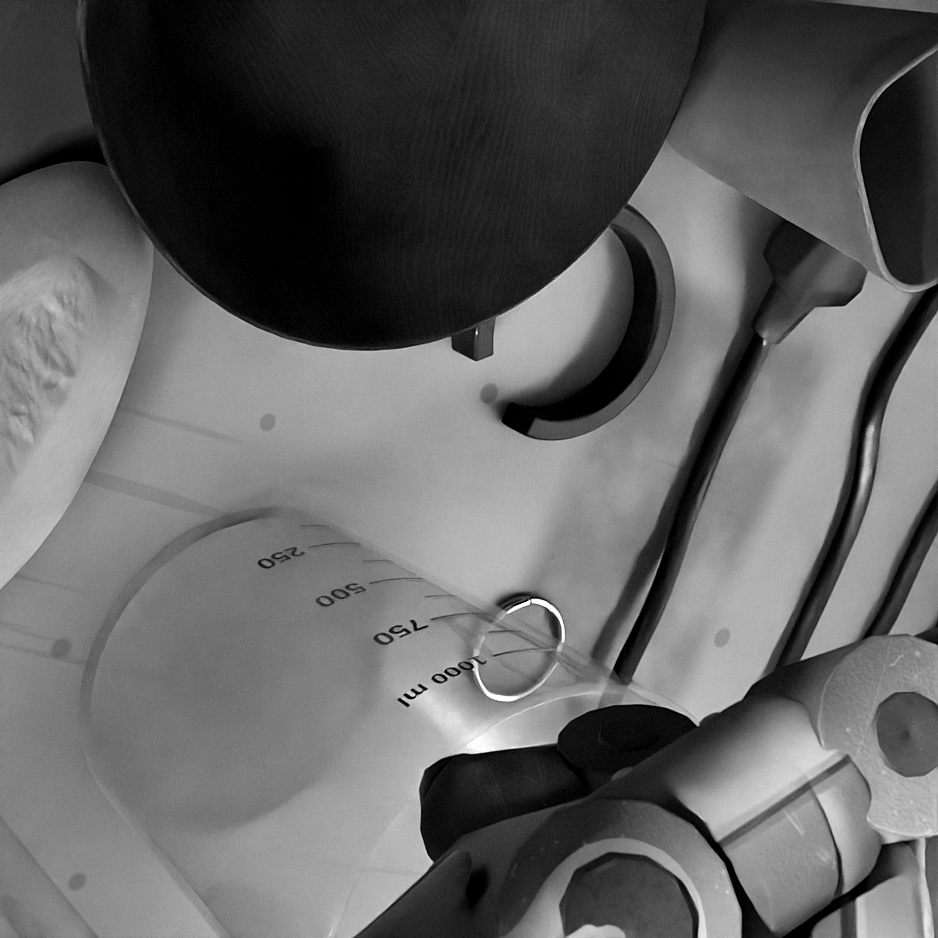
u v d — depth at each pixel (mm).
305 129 604
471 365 664
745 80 624
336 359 637
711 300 709
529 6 618
